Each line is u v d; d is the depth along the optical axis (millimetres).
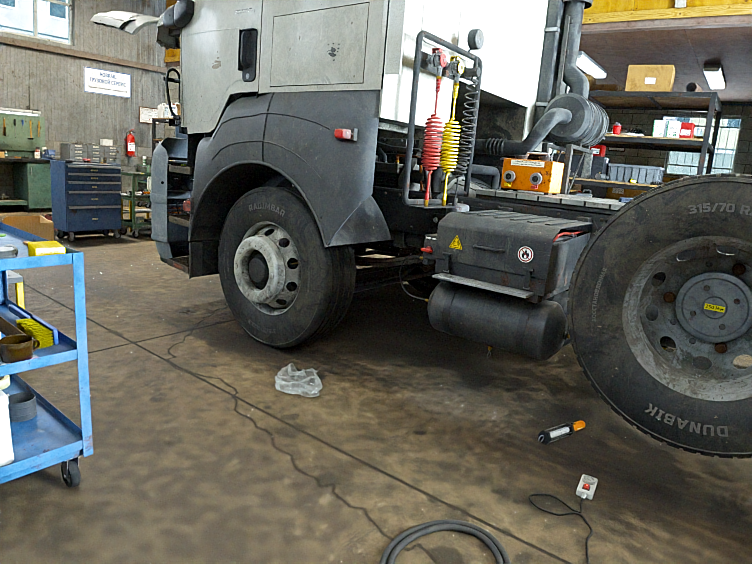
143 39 9892
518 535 1733
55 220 6196
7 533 1517
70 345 1745
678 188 1750
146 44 9952
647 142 5388
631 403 1918
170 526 1632
